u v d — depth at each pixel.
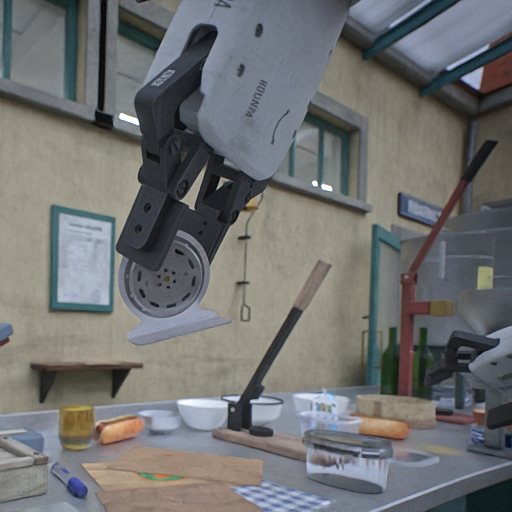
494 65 5.342
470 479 0.907
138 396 2.928
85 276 2.649
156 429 1.162
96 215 2.681
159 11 2.903
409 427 1.203
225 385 3.377
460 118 5.469
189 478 0.818
